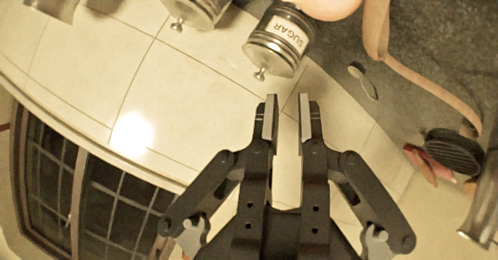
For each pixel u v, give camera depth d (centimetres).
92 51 25.2
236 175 10.1
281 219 7.4
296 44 23.7
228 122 36.3
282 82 37.3
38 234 40.1
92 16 23.1
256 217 7.1
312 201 7.0
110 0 23.4
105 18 24.2
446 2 7.2
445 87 16.4
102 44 25.5
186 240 8.1
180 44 30.2
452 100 14.8
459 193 40.3
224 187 10.7
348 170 7.8
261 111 11.4
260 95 36.7
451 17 8.0
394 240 5.5
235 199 41.1
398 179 60.7
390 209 6.3
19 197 33.7
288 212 7.6
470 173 23.4
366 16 11.4
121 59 27.6
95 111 28.2
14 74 17.6
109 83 28.0
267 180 8.5
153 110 31.7
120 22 25.5
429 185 55.0
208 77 33.1
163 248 55.1
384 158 53.7
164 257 55.5
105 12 23.8
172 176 36.6
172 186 35.9
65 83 24.6
